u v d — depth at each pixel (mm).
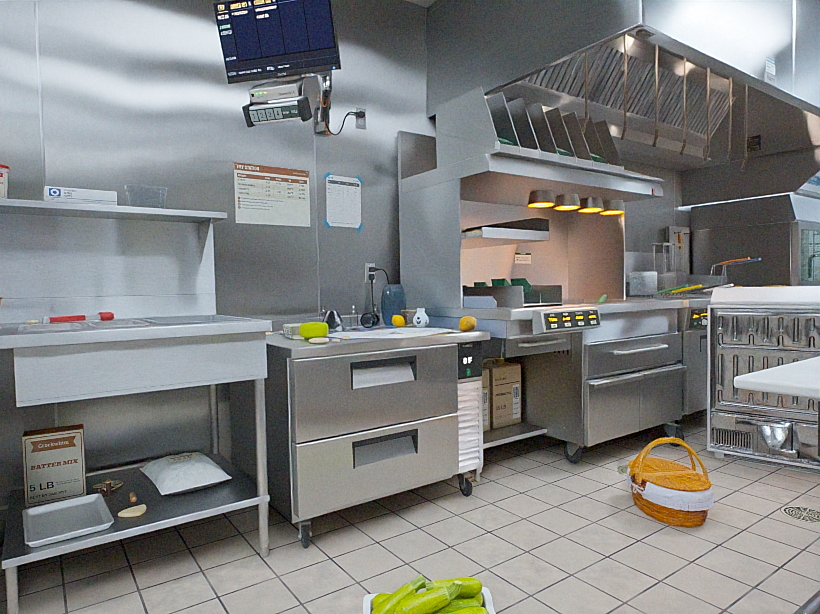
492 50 2851
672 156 4573
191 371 1851
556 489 2647
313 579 1872
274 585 1838
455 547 2081
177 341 1822
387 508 2461
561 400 2961
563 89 3648
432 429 2331
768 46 2846
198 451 2591
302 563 1982
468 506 2464
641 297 4060
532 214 3795
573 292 4004
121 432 2396
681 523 2201
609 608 1672
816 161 4218
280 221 2796
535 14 2604
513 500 2523
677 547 2047
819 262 4819
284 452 2057
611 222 3719
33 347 1590
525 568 1917
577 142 3010
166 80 2467
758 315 2902
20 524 1805
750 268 4667
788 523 2232
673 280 4521
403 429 2242
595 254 3834
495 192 3152
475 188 3009
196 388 2578
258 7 1932
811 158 4244
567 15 2453
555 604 1698
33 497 1961
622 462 3025
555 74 3516
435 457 2345
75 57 2261
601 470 2903
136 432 2431
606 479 2769
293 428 1985
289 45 1951
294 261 2851
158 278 2439
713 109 4597
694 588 1772
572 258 3999
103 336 1669
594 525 2246
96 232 2293
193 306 2514
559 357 2958
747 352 2944
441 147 2871
